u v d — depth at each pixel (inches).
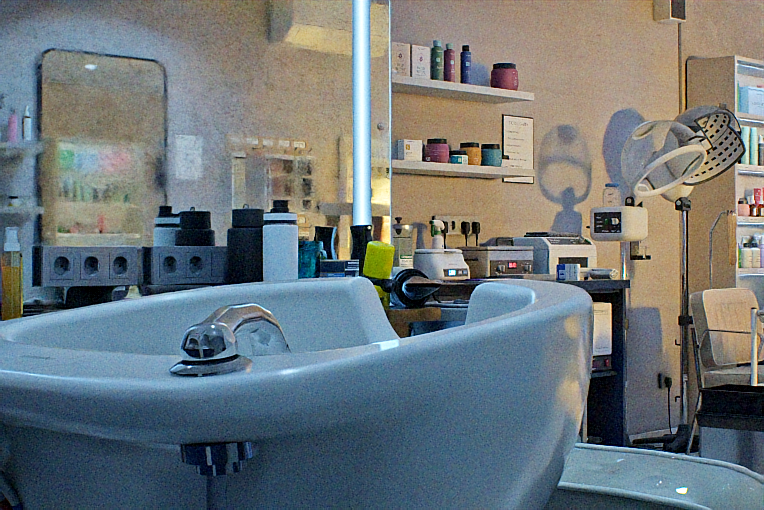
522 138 246.77
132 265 112.21
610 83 267.16
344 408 33.16
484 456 37.19
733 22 301.13
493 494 38.12
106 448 38.81
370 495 35.34
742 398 166.84
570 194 257.68
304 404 32.53
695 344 250.32
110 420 33.15
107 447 38.75
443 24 232.01
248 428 32.16
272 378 32.30
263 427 32.24
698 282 284.50
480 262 221.52
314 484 35.17
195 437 32.26
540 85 251.17
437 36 230.91
